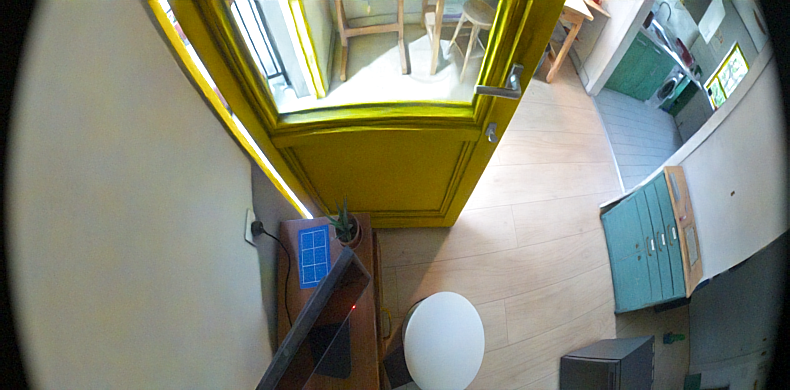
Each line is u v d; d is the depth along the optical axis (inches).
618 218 49.77
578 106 71.71
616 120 71.24
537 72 75.52
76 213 3.52
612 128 69.72
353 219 31.89
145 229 10.13
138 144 9.33
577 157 64.98
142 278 9.34
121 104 7.14
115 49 5.52
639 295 39.35
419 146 33.08
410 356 29.33
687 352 37.29
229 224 22.13
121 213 7.72
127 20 5.95
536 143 66.06
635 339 32.46
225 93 20.05
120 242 7.48
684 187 28.58
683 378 34.01
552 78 72.05
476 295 53.89
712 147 17.36
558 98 72.18
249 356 22.60
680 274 24.65
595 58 64.91
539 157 64.63
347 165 36.91
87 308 3.70
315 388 27.80
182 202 14.71
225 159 21.67
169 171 13.04
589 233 57.39
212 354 16.23
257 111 24.15
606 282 52.68
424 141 32.11
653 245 35.15
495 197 60.95
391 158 35.57
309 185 40.80
